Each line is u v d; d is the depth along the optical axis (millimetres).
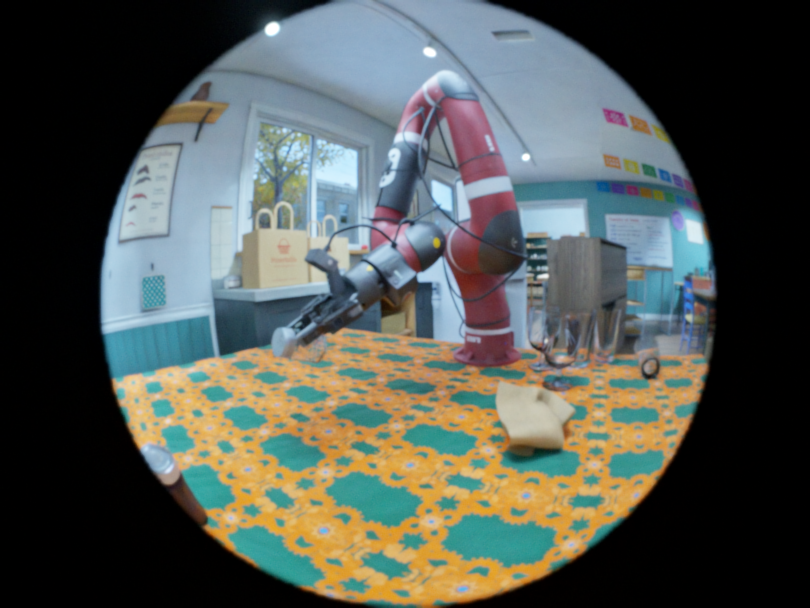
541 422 381
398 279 505
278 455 386
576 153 3444
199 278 1510
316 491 312
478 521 255
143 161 957
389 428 488
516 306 2078
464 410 543
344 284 487
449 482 334
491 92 2204
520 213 5515
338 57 1610
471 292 826
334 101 2290
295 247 1558
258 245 1352
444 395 619
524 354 866
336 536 234
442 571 181
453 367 798
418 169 689
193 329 1471
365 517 271
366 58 1677
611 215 4469
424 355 924
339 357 924
